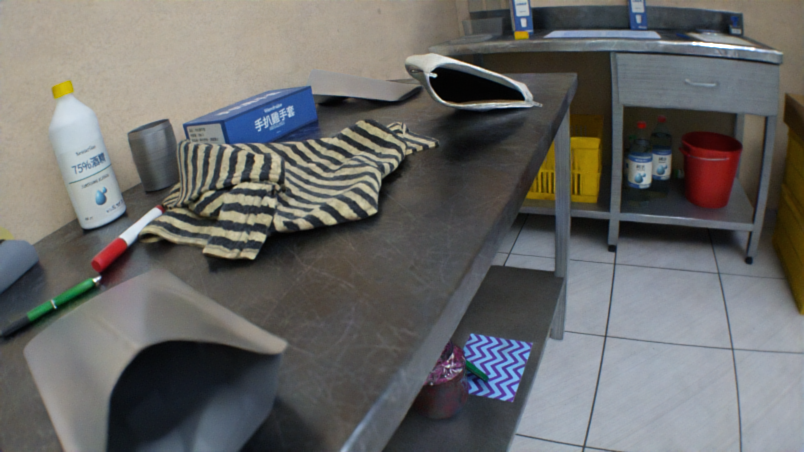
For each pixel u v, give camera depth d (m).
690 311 1.242
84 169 0.523
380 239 0.395
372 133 0.578
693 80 1.199
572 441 0.956
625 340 1.212
